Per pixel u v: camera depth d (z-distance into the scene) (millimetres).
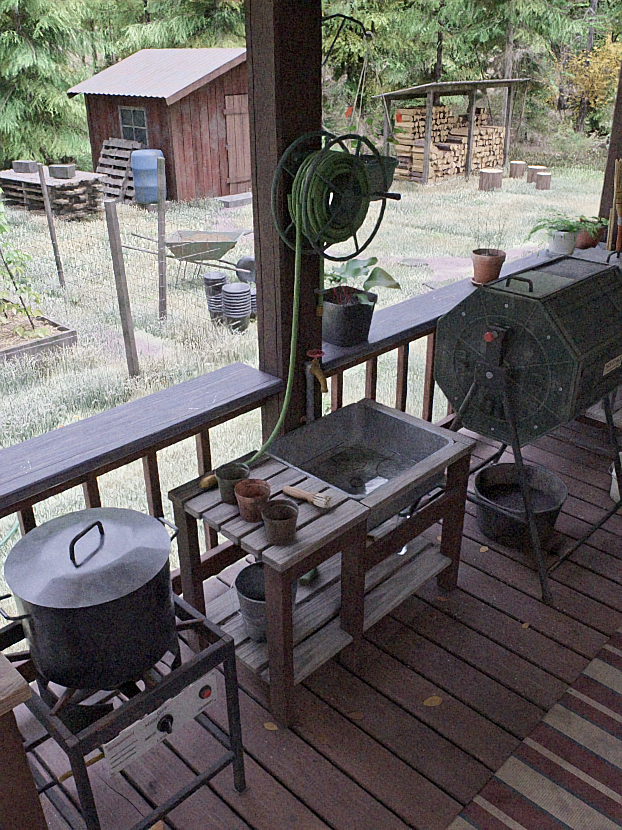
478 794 1955
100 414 2229
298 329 2419
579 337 2366
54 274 9777
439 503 2414
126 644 1547
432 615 2591
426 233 11727
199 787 1823
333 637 2289
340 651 2368
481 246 10908
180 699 1652
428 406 3443
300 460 2555
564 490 2960
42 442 2073
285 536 1914
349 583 2212
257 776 2016
